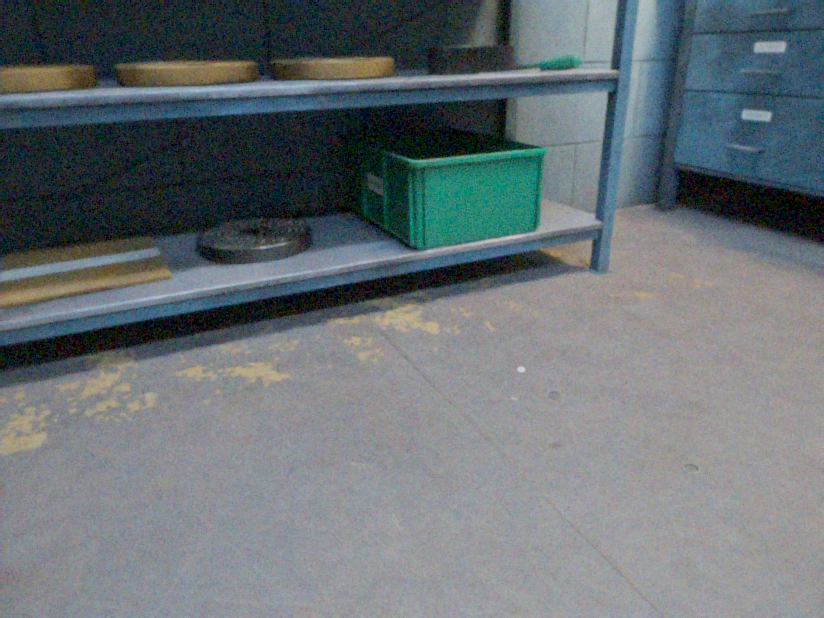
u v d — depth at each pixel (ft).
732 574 2.264
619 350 3.930
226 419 3.282
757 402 3.335
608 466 2.855
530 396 3.437
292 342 4.121
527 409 3.315
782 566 2.293
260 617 2.131
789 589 2.197
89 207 4.837
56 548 2.448
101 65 4.534
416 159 5.853
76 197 4.773
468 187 4.417
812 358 3.782
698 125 6.492
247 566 2.343
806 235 6.155
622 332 4.174
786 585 2.213
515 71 4.894
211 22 4.743
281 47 5.026
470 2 5.582
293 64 4.039
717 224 6.587
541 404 3.358
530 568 2.308
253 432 3.165
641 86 6.771
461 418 3.247
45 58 4.374
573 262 5.531
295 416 3.295
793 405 3.301
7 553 2.428
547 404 3.357
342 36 5.203
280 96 3.628
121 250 4.473
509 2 5.639
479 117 6.042
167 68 3.613
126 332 4.329
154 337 4.244
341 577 2.286
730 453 2.927
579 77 4.454
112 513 2.628
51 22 4.315
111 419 3.303
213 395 3.513
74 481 2.829
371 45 5.335
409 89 3.957
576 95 6.443
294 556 2.385
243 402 3.437
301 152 5.406
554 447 2.998
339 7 5.109
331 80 4.090
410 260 4.392
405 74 4.767
